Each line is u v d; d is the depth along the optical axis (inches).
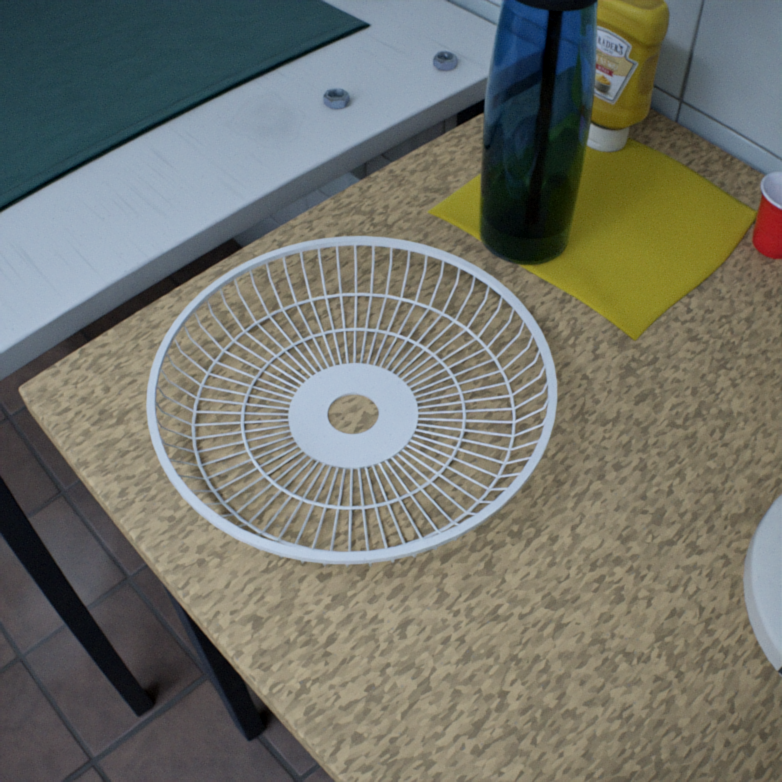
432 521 21.41
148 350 24.73
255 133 30.85
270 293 26.02
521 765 17.77
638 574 20.46
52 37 35.52
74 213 28.42
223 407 23.51
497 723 18.35
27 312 25.71
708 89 29.93
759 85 28.16
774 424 23.05
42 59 34.39
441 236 27.45
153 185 29.19
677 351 24.62
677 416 23.24
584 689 18.77
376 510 21.44
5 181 29.33
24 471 57.45
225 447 22.73
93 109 31.85
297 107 31.81
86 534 54.61
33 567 33.49
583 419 23.21
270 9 36.19
